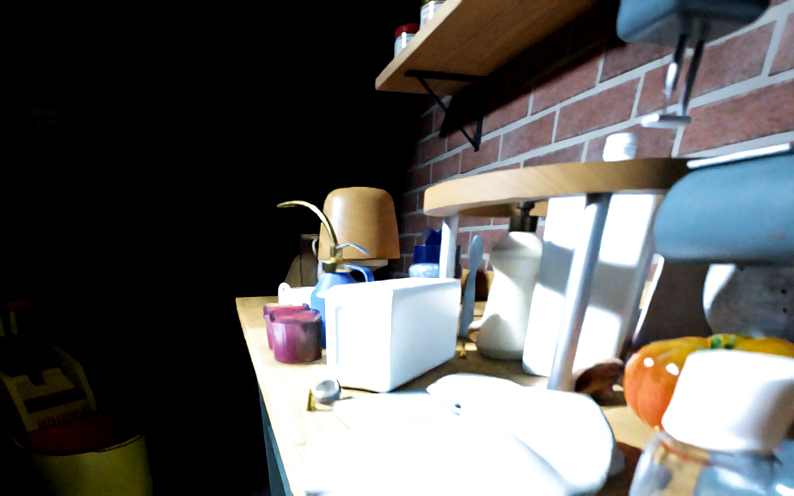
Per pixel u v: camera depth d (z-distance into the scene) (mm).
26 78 2690
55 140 2838
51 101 2766
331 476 251
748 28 559
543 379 460
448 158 1288
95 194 3029
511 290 505
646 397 300
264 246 1870
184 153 3057
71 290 2773
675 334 485
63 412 1625
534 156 952
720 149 607
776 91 538
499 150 1062
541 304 440
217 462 2391
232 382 3856
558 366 365
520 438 256
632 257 383
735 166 264
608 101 760
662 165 289
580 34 796
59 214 3028
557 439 251
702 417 140
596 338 423
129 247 3219
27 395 1549
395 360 396
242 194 3256
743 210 253
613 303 404
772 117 545
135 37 2735
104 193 3041
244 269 2921
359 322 393
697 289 464
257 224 3368
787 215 234
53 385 1628
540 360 461
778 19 529
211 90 2943
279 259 1842
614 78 746
